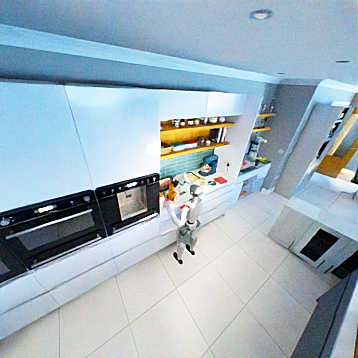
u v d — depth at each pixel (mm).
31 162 896
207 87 2061
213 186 2307
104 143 1080
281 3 464
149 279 1958
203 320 1650
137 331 1542
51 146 915
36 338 1455
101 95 938
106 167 1171
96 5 569
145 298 1782
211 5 506
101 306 1693
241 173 2789
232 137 2388
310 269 2213
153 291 1848
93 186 1183
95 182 1177
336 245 1954
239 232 2700
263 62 1420
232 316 1695
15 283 1191
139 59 1446
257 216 3076
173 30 768
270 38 773
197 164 2685
